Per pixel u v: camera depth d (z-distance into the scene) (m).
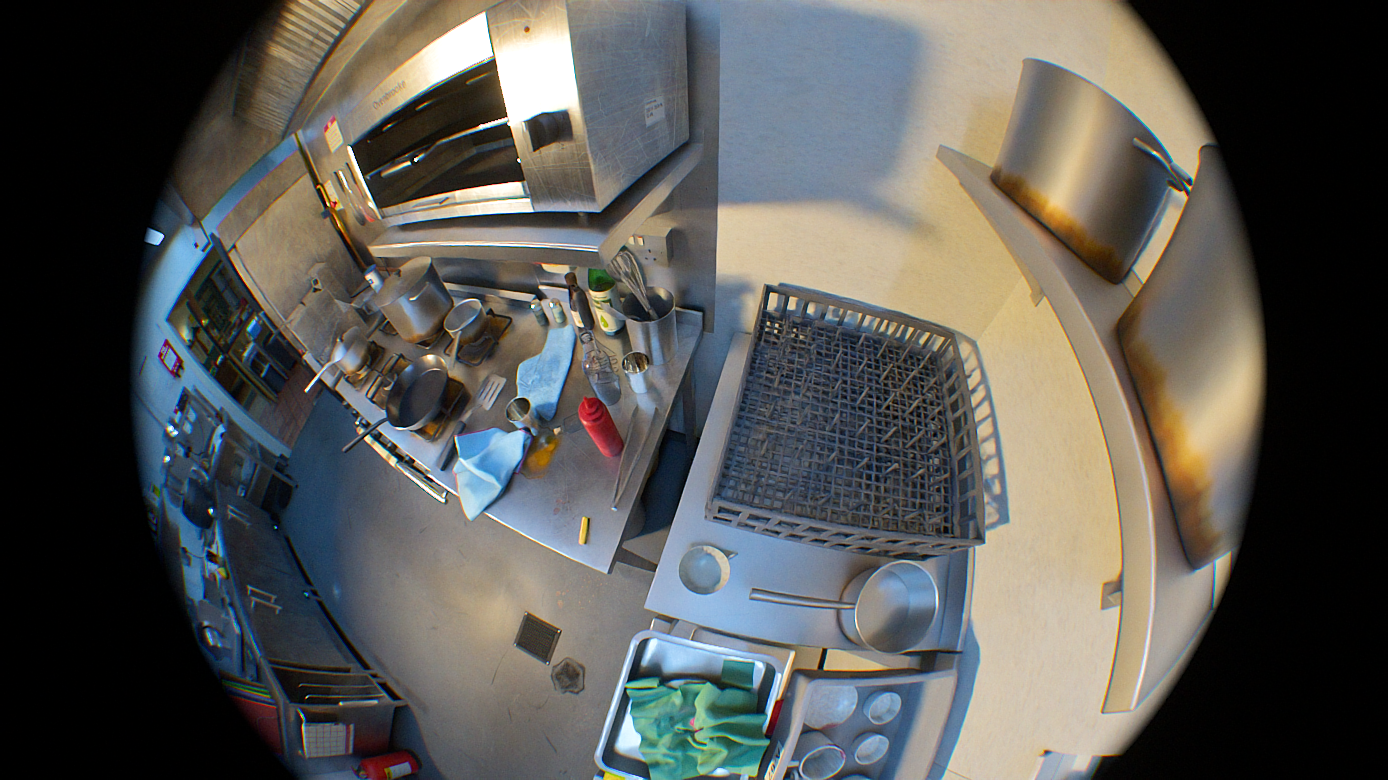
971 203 0.434
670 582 0.552
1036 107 0.144
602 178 0.312
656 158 0.417
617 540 0.600
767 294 0.756
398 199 0.431
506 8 0.139
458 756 0.544
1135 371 0.083
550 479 0.673
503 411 0.774
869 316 0.746
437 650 0.936
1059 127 0.128
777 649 0.946
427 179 0.482
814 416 0.759
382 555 1.183
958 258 0.534
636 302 0.815
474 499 0.616
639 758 0.321
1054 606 0.204
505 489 0.653
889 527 0.496
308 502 1.238
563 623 1.145
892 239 0.571
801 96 0.414
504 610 1.146
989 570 0.402
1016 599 0.295
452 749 0.564
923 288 0.627
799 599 0.441
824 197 0.557
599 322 0.951
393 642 0.880
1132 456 0.067
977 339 0.661
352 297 1.177
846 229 0.594
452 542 1.315
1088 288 0.147
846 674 0.387
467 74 0.227
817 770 0.257
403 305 0.784
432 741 0.551
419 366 0.810
